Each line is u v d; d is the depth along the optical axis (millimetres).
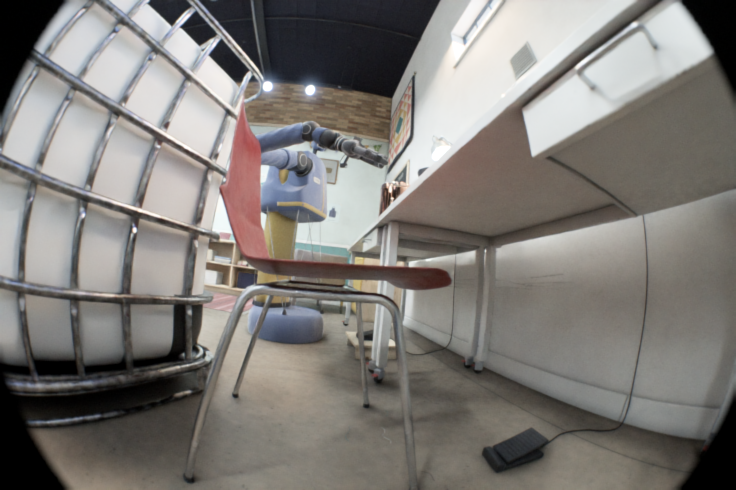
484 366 1171
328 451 455
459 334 1511
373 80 4085
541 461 337
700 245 209
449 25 1929
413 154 2915
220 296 2781
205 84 517
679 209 293
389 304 392
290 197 1570
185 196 573
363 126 4347
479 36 1398
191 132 549
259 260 332
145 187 416
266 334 1370
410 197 751
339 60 3580
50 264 165
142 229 436
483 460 405
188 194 583
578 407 540
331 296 372
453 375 1068
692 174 124
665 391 222
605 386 471
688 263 256
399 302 2675
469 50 1578
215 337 1180
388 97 4564
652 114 106
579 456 292
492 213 802
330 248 3931
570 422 468
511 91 280
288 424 548
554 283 841
